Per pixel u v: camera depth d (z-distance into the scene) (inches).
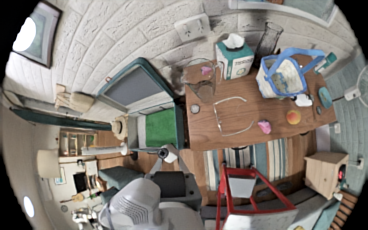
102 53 9.60
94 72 12.71
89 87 16.44
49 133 34.19
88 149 36.46
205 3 5.72
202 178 42.00
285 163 27.79
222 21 8.03
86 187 60.75
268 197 27.14
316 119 6.75
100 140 87.86
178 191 3.48
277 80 10.59
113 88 18.82
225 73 12.59
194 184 4.39
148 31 8.95
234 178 26.45
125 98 23.85
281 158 29.12
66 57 5.83
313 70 6.92
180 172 4.44
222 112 13.65
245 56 8.82
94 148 40.84
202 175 42.31
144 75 16.83
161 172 4.30
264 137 10.76
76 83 12.77
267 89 9.11
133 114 31.40
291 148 27.77
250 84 12.57
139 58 12.81
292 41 7.04
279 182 26.86
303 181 19.81
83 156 69.77
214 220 22.96
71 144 61.69
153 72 15.94
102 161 81.28
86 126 45.00
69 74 9.27
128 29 7.66
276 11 3.83
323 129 15.91
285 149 29.21
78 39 4.90
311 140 22.35
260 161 33.32
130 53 11.95
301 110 8.47
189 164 45.64
